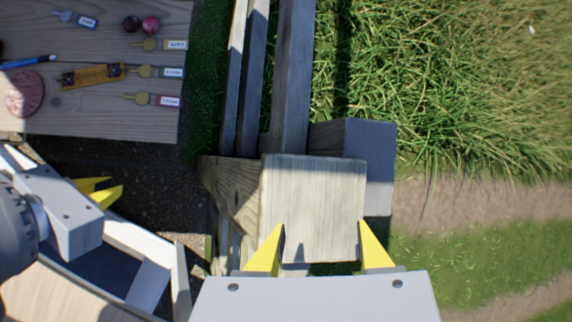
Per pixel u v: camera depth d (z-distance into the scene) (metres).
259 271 0.225
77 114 0.591
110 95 0.609
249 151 0.860
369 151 0.446
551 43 1.970
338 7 1.715
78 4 0.583
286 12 0.575
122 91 0.616
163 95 0.635
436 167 1.779
